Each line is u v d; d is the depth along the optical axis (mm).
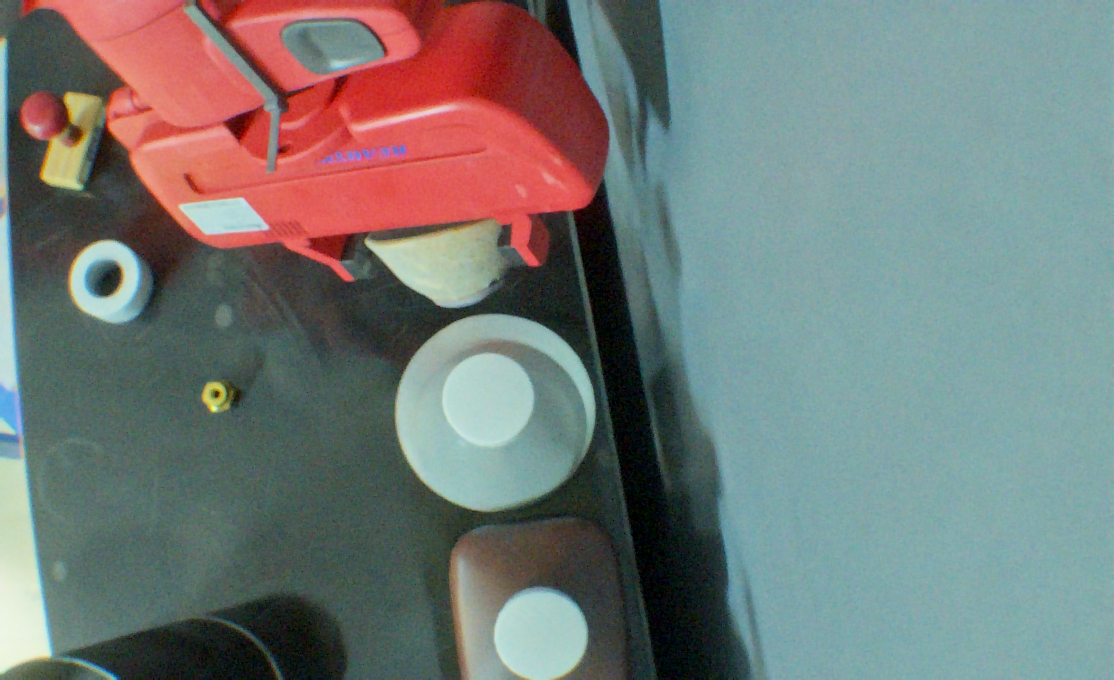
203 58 315
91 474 607
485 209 399
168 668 450
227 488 608
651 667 599
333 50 314
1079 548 136
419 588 599
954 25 150
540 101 351
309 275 631
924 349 186
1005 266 148
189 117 338
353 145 384
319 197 414
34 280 628
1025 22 128
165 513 604
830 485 263
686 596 595
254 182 418
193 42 309
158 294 628
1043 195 133
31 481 606
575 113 368
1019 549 156
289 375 620
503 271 471
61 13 662
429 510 607
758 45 260
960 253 164
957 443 177
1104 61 112
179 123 344
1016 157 139
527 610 377
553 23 818
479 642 403
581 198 380
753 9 257
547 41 361
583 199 381
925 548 200
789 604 330
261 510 606
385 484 610
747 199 302
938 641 198
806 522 294
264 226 441
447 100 338
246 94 329
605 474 613
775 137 261
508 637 375
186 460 610
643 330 594
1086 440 131
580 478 612
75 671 493
